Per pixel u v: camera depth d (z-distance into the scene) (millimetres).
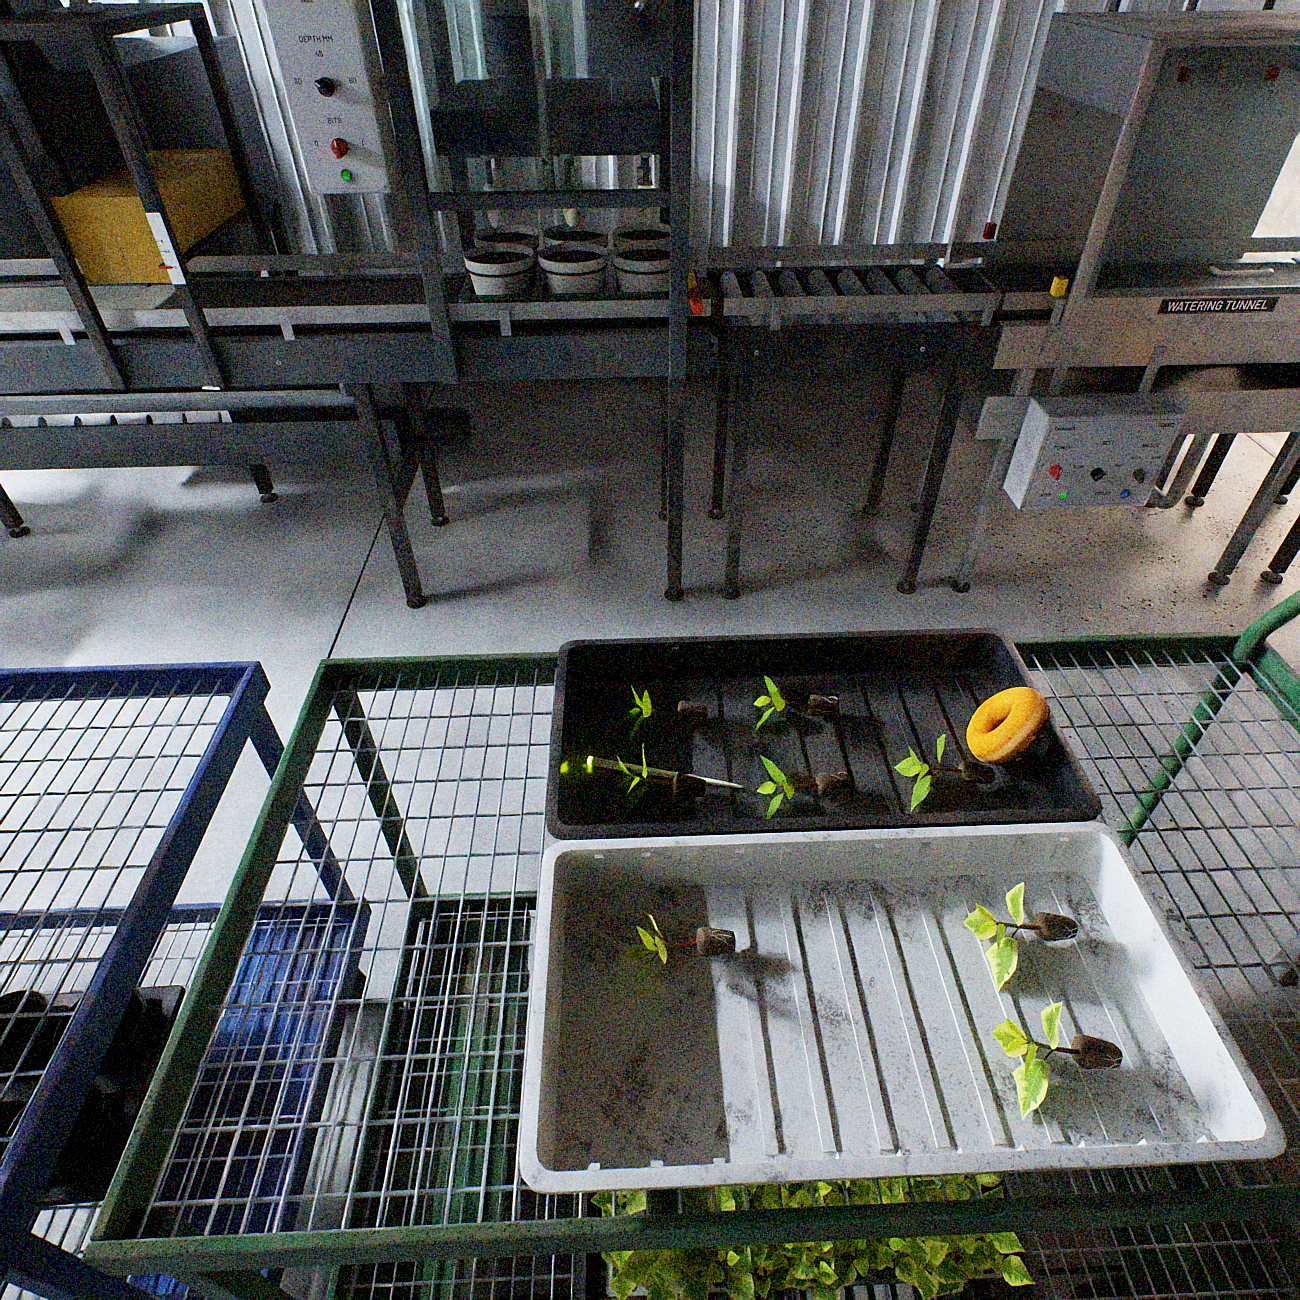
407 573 2325
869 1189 1002
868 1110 644
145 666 1015
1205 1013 643
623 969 733
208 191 1927
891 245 2204
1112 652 1057
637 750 928
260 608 2406
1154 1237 1060
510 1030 1264
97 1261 563
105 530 2724
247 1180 1114
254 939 1380
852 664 1008
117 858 1760
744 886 795
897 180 3210
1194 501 2806
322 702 997
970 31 2903
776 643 986
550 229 2081
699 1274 934
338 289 2130
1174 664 1034
